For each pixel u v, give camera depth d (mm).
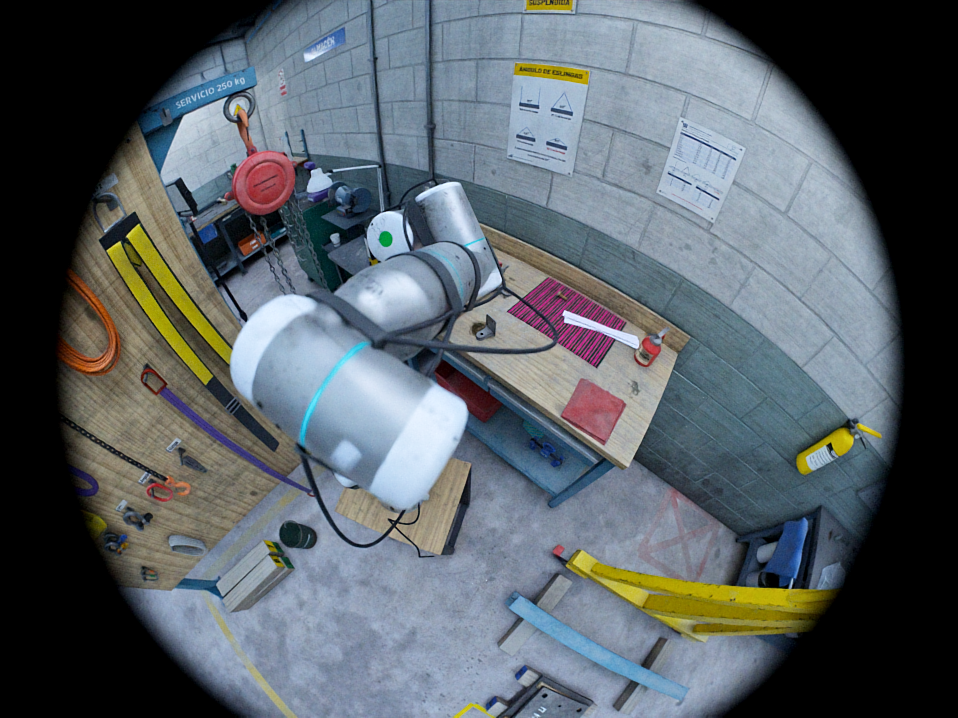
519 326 1091
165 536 609
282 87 1477
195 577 1000
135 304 361
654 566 1286
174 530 650
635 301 1069
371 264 1334
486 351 254
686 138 555
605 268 1086
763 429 897
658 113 558
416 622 1130
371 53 890
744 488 1121
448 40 713
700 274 812
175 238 387
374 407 176
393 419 177
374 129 1331
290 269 2789
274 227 3018
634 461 1691
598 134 736
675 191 697
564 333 1074
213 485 790
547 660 1006
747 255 642
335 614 1098
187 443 638
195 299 509
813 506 767
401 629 1098
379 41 831
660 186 721
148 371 427
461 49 728
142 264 340
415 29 718
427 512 829
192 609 856
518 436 1580
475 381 1163
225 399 664
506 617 1167
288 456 1107
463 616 1166
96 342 288
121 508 417
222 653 748
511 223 1254
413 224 456
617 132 690
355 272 1431
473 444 1753
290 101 1569
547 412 900
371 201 1847
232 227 2750
